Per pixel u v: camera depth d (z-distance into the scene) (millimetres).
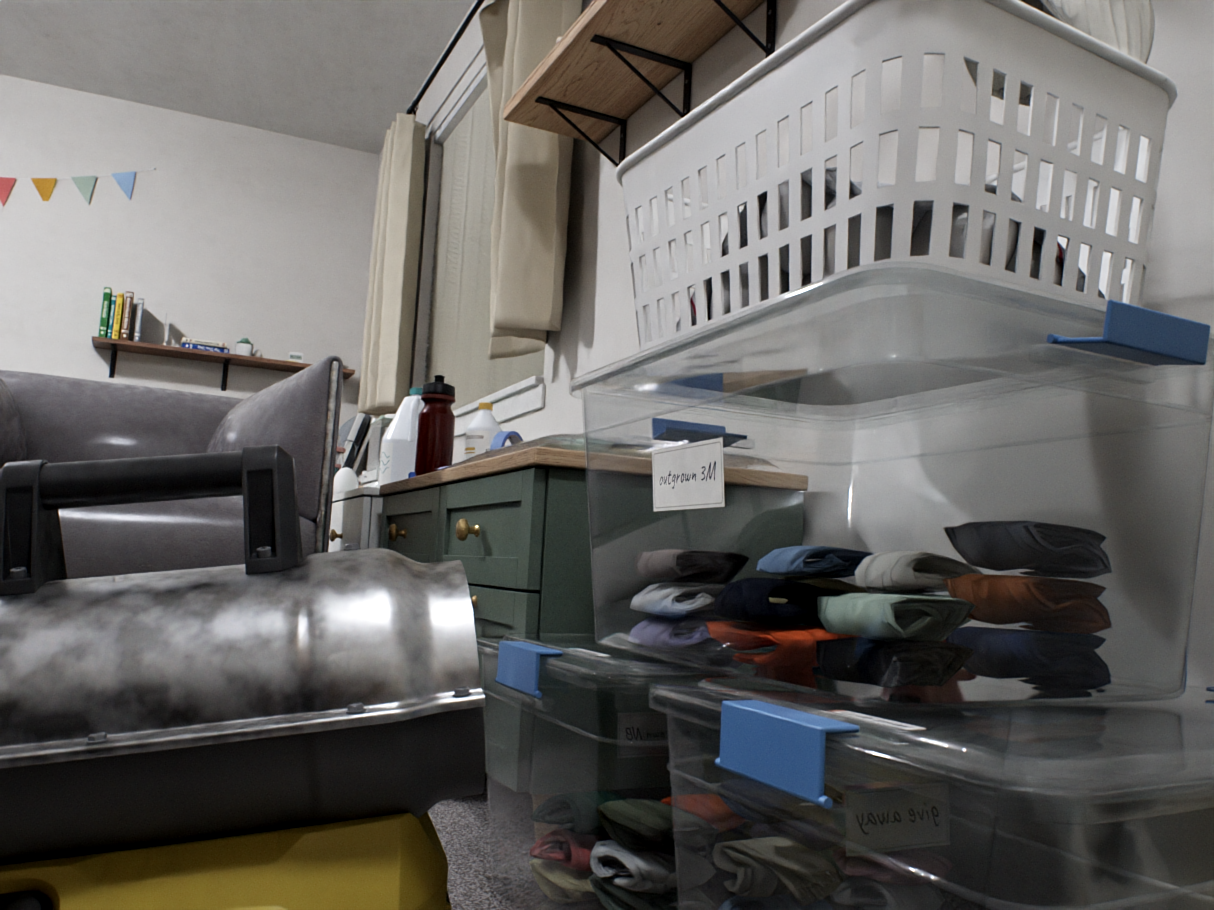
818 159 729
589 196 2344
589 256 2309
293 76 4134
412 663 701
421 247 3874
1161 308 960
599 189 2293
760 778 571
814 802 524
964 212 686
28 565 720
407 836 708
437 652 717
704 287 872
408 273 3788
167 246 4443
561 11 2438
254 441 1757
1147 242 773
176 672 664
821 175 727
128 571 1510
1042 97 696
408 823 714
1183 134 952
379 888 682
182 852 669
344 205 4828
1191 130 945
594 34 1832
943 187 659
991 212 674
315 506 1669
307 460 1673
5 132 4173
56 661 653
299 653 685
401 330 3753
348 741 678
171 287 4437
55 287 4220
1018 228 746
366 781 689
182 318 4448
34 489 724
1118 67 736
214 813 674
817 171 731
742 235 839
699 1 1706
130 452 1970
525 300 2325
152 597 703
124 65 4078
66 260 4248
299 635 692
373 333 3760
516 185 2363
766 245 788
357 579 732
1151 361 653
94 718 643
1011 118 681
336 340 4758
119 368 4312
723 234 1104
